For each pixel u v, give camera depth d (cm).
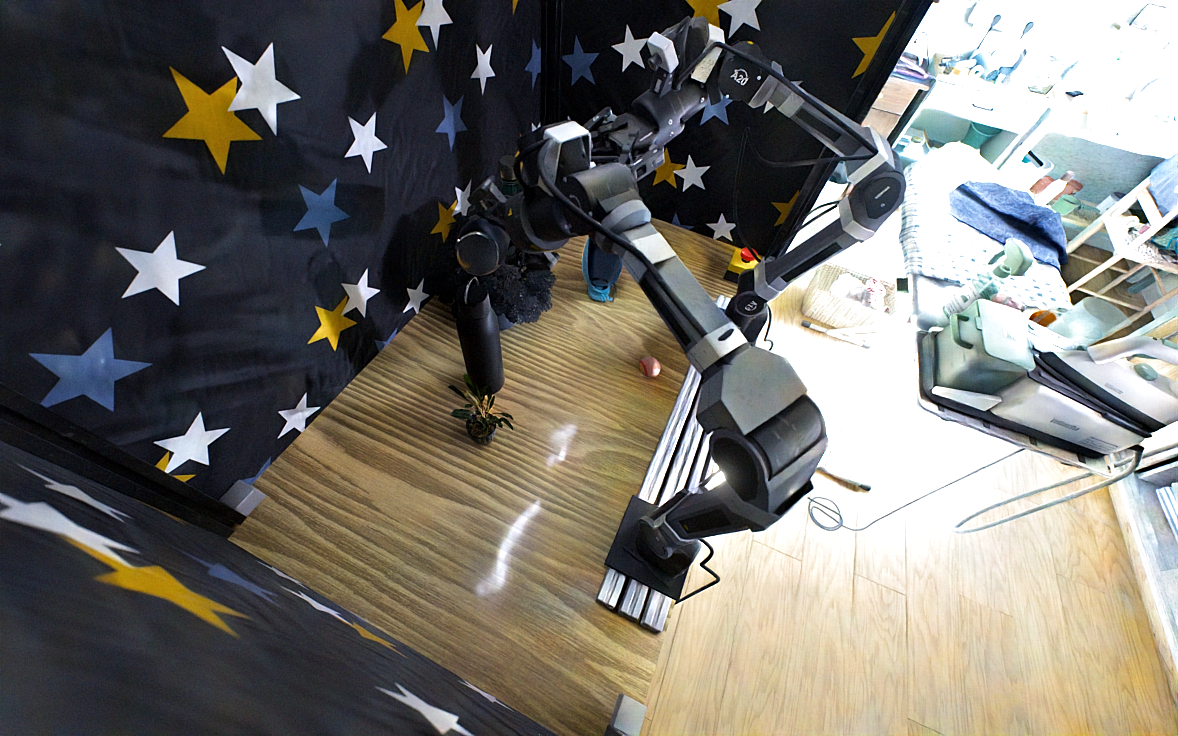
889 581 162.4
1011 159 259.4
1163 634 157.3
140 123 43.4
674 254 38.9
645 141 62.0
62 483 36.6
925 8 72.6
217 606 25.6
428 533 72.9
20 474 30.9
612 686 63.3
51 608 13.9
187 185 49.1
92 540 24.5
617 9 94.0
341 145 64.8
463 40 79.0
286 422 76.5
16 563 15.8
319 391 80.9
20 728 8.4
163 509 57.6
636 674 64.3
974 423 99.3
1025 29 237.3
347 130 64.7
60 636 12.6
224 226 54.4
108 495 44.5
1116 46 233.6
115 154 42.6
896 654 148.9
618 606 69.2
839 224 73.5
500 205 54.1
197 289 54.4
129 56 40.8
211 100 48.0
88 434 46.5
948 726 138.6
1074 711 144.0
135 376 51.9
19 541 18.1
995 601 161.7
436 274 84.1
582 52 103.1
